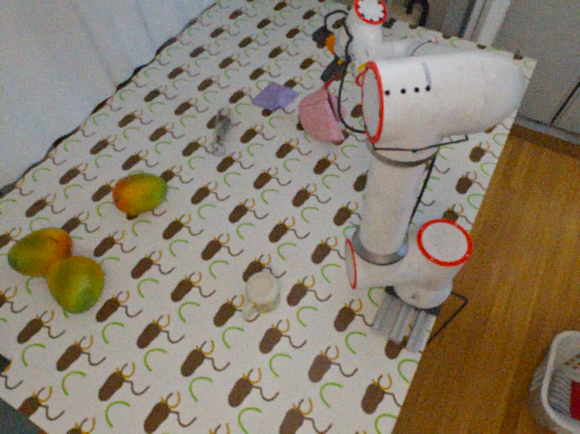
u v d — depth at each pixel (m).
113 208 1.252
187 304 1.088
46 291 1.118
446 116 0.558
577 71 2.244
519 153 2.488
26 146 1.296
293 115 1.434
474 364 1.867
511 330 1.942
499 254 2.146
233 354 1.018
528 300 2.015
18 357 1.029
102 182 1.305
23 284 1.131
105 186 1.296
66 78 1.321
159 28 1.609
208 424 0.939
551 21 2.122
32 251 1.057
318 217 1.216
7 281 1.137
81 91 1.400
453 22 2.188
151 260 1.158
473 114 0.560
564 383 1.788
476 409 1.772
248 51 1.620
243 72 1.557
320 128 1.306
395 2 2.276
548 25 2.143
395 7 2.175
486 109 0.557
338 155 1.336
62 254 1.096
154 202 1.180
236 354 1.018
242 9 1.765
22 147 1.291
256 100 1.469
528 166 2.436
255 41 1.651
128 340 1.043
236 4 1.786
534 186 2.361
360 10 0.921
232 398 0.966
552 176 2.394
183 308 1.083
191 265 1.147
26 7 1.131
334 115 1.304
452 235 0.892
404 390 0.965
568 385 1.798
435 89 0.543
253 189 1.275
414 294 1.015
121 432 0.936
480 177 1.276
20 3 1.111
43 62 1.229
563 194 2.328
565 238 2.184
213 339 1.039
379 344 1.021
